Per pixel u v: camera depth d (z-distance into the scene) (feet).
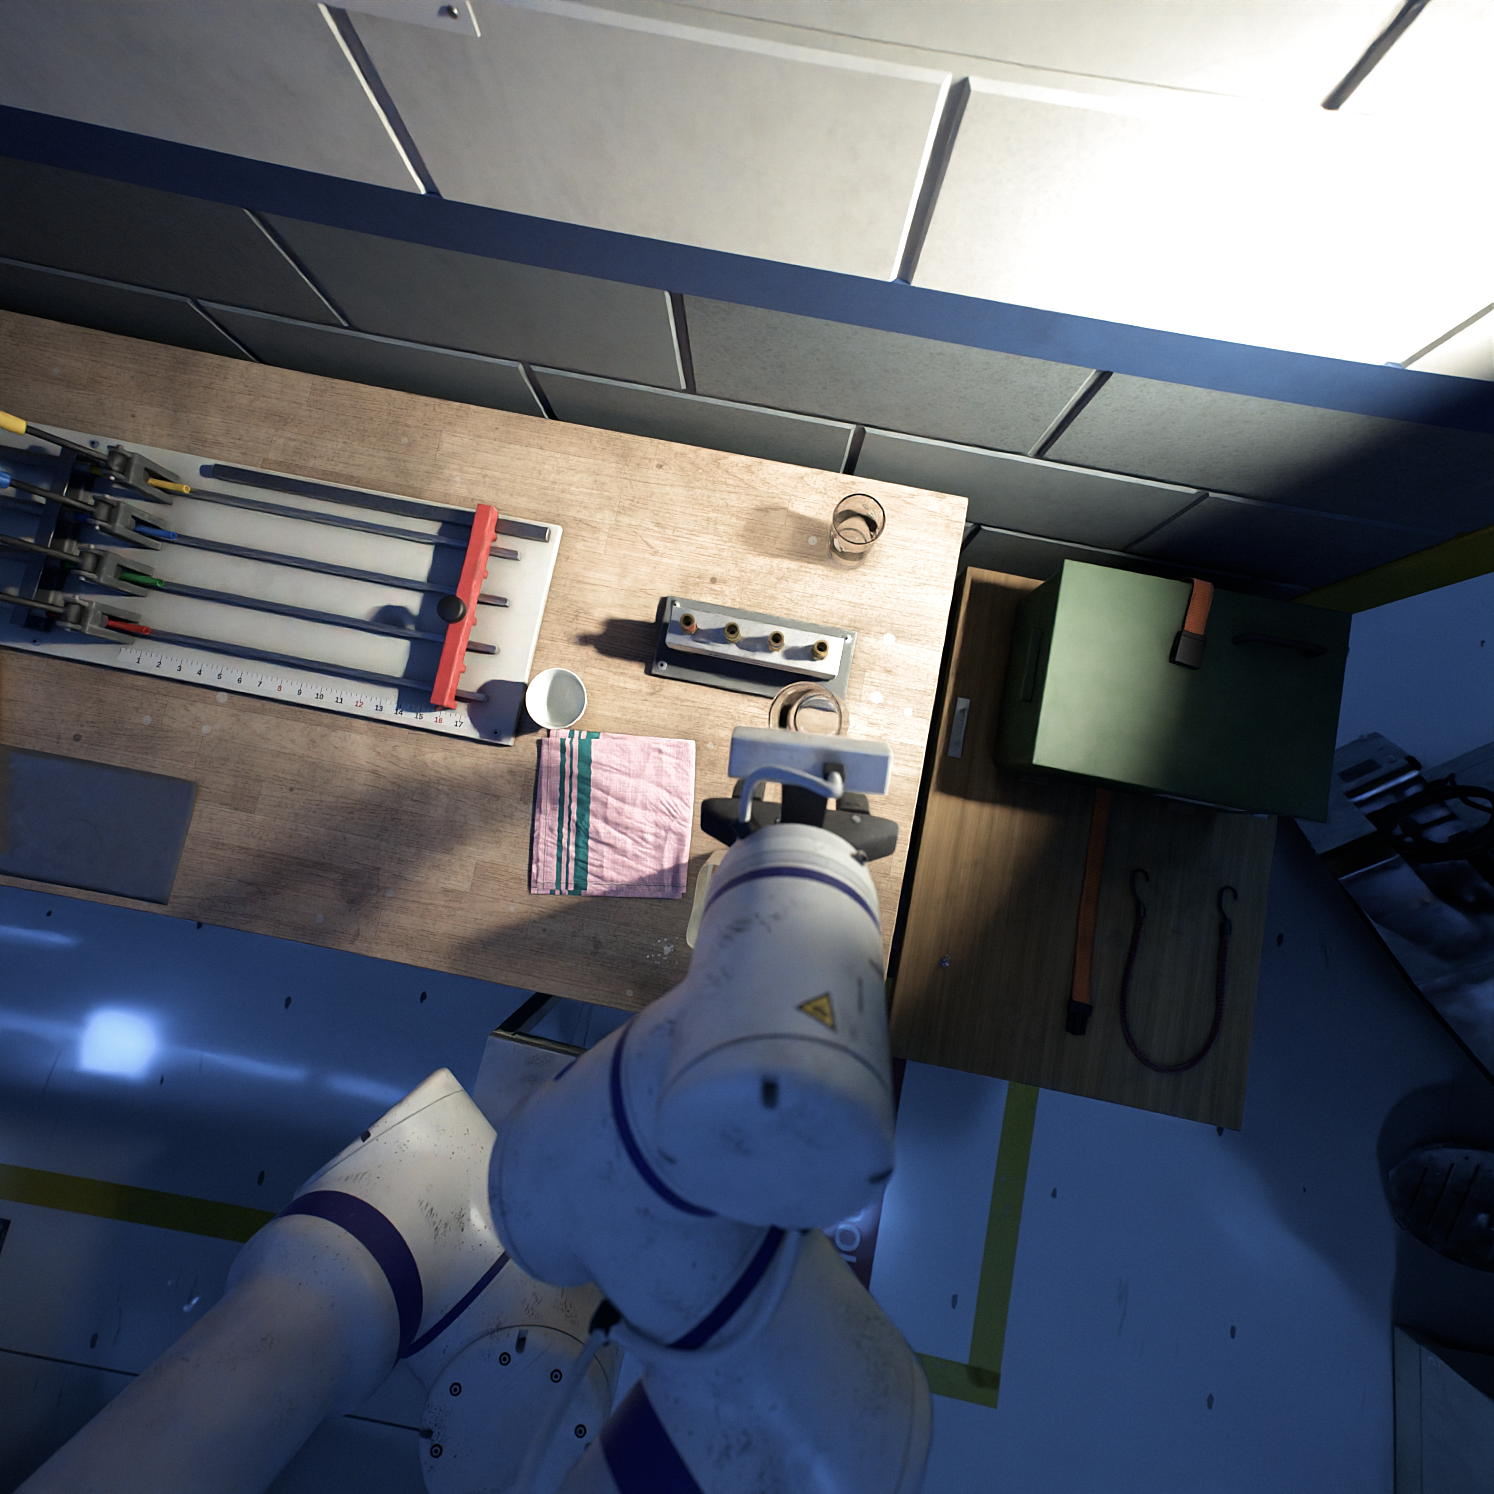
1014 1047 3.366
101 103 1.911
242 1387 1.574
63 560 2.815
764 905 1.124
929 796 3.477
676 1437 1.047
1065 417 2.406
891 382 2.383
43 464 2.846
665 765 2.820
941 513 2.930
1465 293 1.666
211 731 2.856
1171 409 2.239
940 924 3.419
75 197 2.310
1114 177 1.534
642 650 2.881
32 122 2.032
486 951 2.772
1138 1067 3.356
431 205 2.000
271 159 1.965
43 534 2.802
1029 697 3.050
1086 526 3.125
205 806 2.828
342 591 2.867
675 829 2.793
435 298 2.419
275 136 1.885
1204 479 2.587
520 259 2.142
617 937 2.776
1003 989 3.390
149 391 2.989
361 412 2.979
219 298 2.701
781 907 1.114
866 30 1.347
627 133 1.654
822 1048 0.901
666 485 2.945
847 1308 1.153
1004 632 3.550
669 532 2.926
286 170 1.990
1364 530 2.725
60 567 2.805
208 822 2.822
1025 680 3.057
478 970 2.766
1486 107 1.301
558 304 2.319
